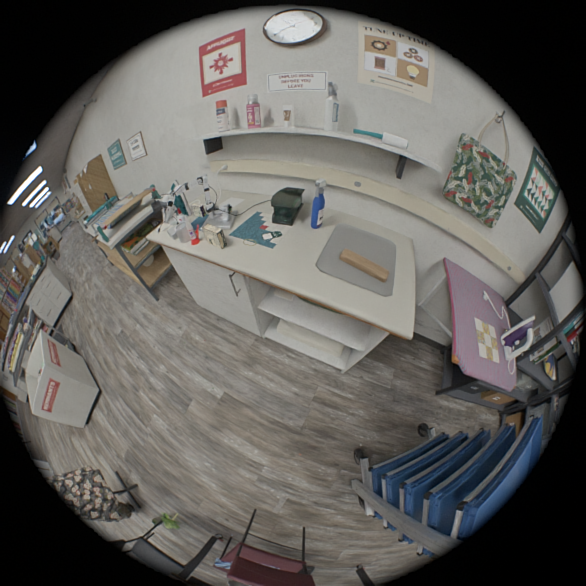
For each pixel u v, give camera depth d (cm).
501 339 47.2
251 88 47.9
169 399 117.5
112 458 72.8
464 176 39.0
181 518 55.4
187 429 105.7
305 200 98.4
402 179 62.5
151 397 116.2
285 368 135.6
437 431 94.5
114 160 113.8
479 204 42.4
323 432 108.1
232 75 40.5
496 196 32.8
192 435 103.5
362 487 67.8
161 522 44.4
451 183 46.0
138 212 120.3
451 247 71.6
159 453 89.9
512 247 42.0
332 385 127.4
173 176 118.1
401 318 56.4
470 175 36.5
